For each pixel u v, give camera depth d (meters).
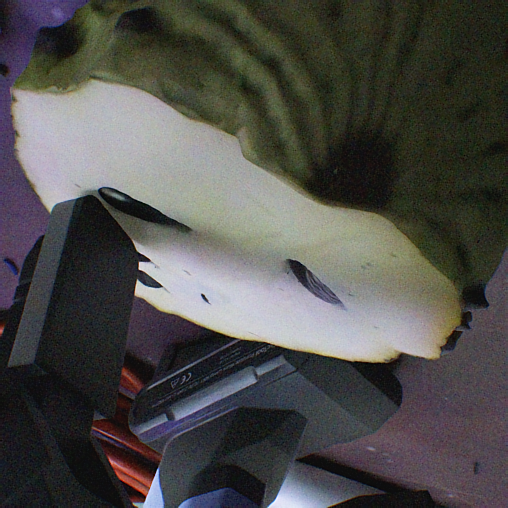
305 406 0.214
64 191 0.132
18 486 0.088
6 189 0.217
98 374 0.116
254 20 0.084
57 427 0.104
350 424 0.219
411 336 0.118
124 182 0.114
